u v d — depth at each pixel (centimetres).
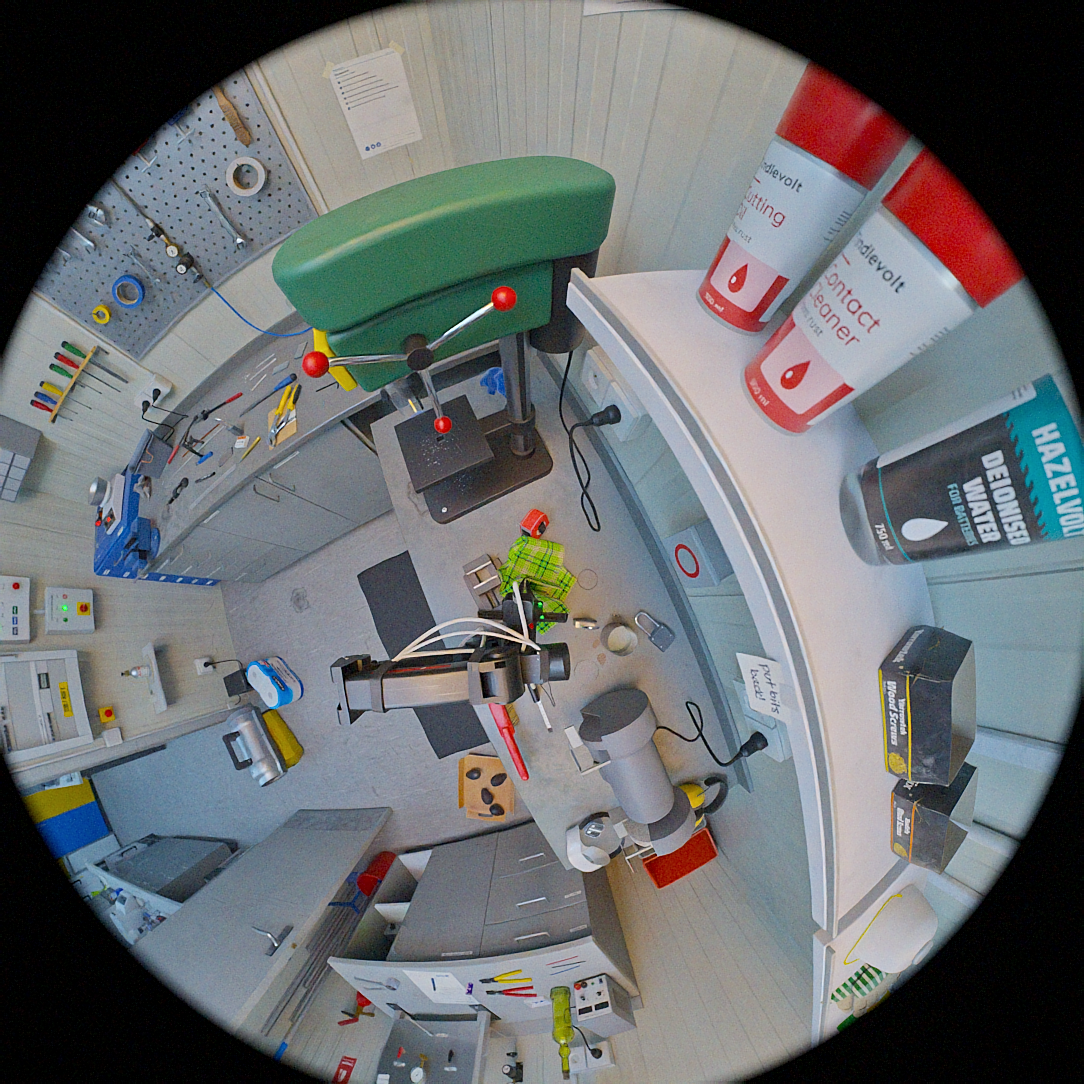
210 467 71.5
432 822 132.7
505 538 71.8
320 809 131.3
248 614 151.5
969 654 7.4
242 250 42.7
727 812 78.3
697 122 9.2
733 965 37.5
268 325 73.9
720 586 49.6
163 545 67.2
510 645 46.3
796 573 13.4
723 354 15.7
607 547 71.4
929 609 12.8
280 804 129.9
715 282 14.0
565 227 17.8
